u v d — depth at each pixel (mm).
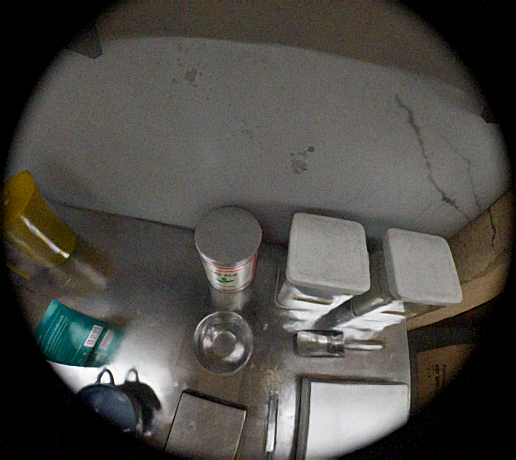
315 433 330
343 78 268
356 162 369
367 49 235
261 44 252
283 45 249
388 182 390
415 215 446
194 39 256
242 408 376
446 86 244
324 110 307
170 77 300
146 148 419
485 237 384
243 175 437
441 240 414
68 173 526
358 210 464
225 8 224
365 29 219
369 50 235
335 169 388
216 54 268
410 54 227
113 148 432
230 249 405
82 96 340
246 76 286
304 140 352
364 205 449
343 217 492
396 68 244
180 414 356
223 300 515
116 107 352
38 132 419
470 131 281
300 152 372
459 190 371
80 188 573
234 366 412
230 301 515
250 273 486
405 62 236
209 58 273
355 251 390
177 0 220
